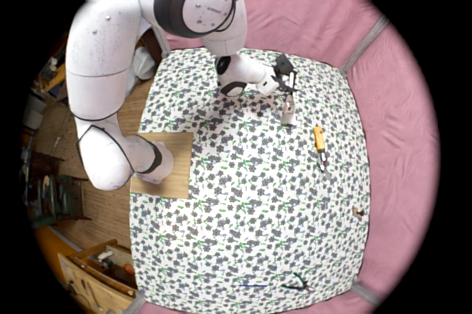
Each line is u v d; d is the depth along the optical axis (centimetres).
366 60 48.7
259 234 52.9
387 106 42.3
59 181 87.1
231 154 59.5
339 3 28.6
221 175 57.8
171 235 52.3
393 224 34.7
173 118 62.9
